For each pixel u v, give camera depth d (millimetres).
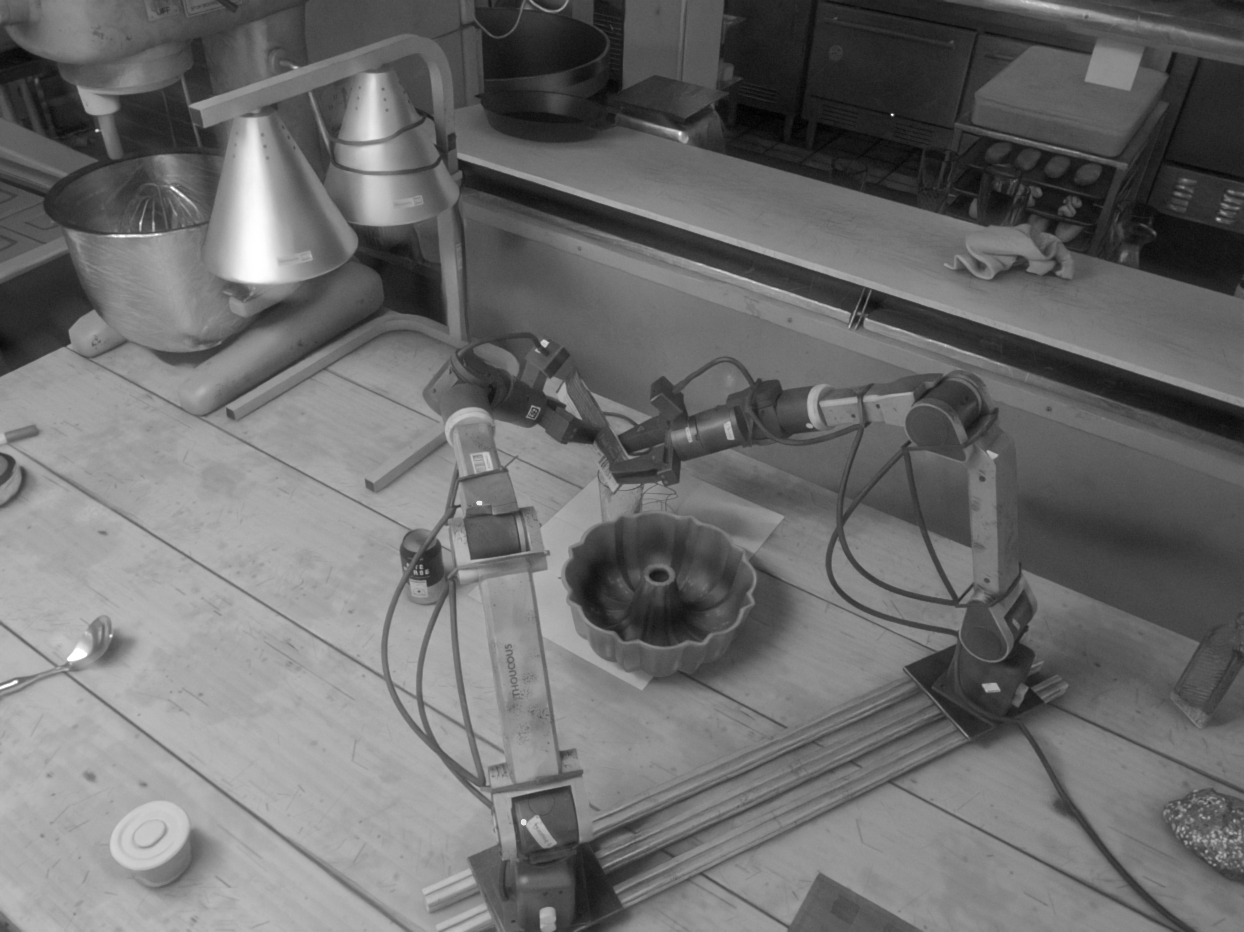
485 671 1356
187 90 2290
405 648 1383
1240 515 1476
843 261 1725
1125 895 1133
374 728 1280
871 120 4782
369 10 2315
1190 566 1562
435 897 1087
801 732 1269
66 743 1247
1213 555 1531
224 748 1250
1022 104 3065
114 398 1811
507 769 1011
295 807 1190
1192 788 1244
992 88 3183
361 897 1106
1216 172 4029
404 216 1572
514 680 1007
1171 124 3564
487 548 1051
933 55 4456
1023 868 1156
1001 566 1182
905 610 1465
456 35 2581
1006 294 1674
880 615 1265
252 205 1387
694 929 1090
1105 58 1607
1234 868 1138
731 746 1275
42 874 1114
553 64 3940
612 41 5344
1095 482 1580
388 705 1308
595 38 3711
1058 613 1469
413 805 1197
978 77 4398
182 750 1245
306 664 1356
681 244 1886
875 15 4507
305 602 1443
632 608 1398
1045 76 3295
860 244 1807
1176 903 1127
